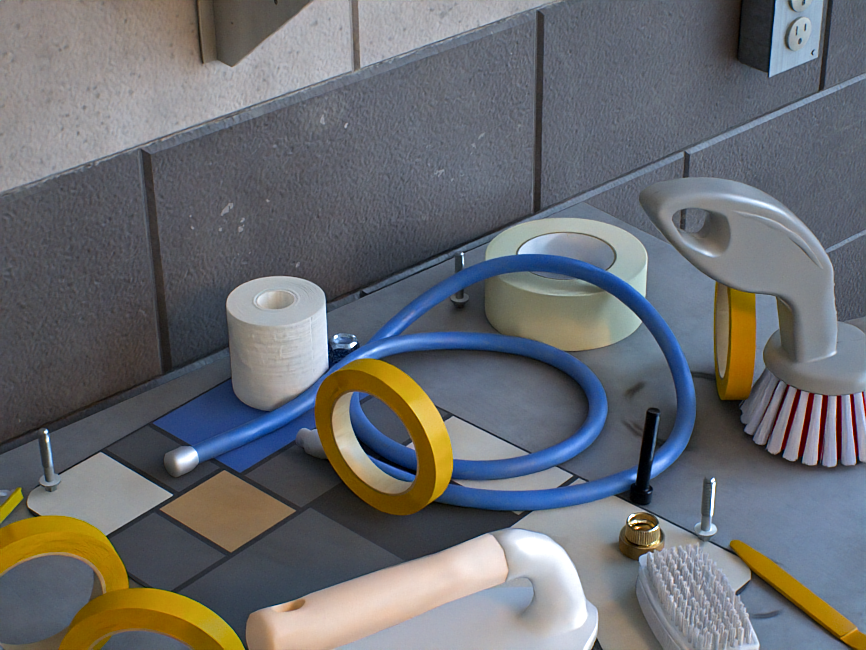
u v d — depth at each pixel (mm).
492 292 1477
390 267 1596
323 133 1485
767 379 1347
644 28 1694
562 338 1454
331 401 1271
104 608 1040
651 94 1738
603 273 1432
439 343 1448
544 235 1519
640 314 1418
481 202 1640
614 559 1237
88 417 1390
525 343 1447
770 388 1339
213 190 1433
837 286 2089
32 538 1092
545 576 1071
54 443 1362
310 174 1493
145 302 1432
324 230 1528
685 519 1276
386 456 1329
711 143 1831
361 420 1354
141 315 1435
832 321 1304
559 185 1702
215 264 1464
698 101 1788
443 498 1283
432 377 1431
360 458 1295
